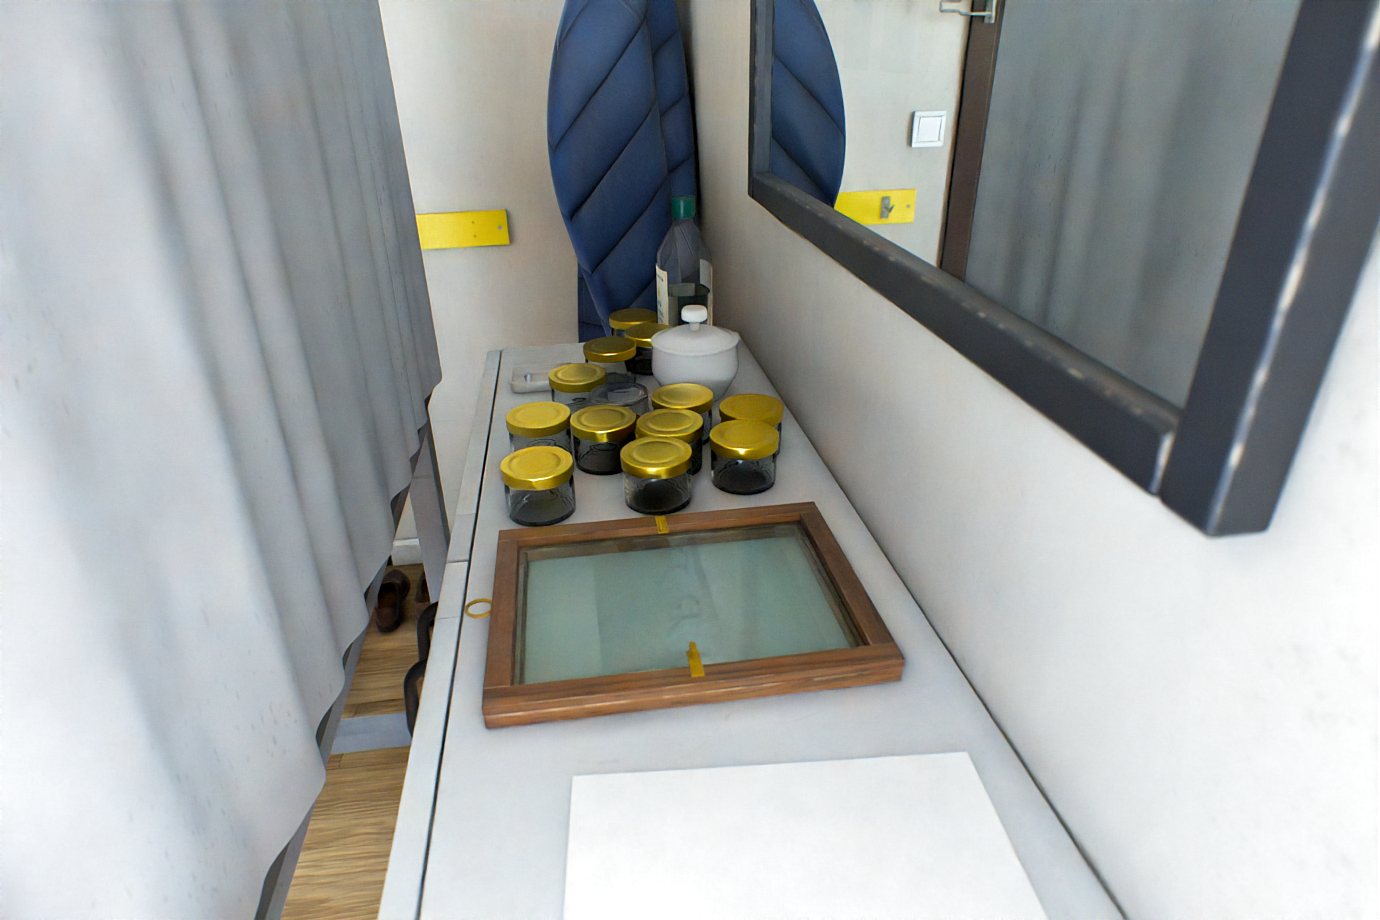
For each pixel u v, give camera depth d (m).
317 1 0.731
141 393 0.386
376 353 0.854
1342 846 0.252
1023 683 0.437
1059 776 0.408
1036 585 0.416
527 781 0.438
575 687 0.476
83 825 0.306
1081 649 0.381
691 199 0.944
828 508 0.685
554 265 2.026
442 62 1.795
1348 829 0.250
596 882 0.382
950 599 0.519
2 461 0.276
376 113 0.935
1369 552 0.236
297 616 0.571
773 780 0.432
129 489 0.376
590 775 0.439
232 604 0.455
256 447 0.522
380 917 0.372
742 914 0.365
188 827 0.378
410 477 0.937
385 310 0.918
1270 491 0.258
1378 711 0.237
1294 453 0.252
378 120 0.943
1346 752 0.248
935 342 0.511
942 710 0.475
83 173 0.352
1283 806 0.273
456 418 2.172
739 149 1.013
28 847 0.283
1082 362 0.336
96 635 0.319
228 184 0.516
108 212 0.365
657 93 1.251
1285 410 0.244
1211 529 0.263
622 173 1.183
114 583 0.345
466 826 0.413
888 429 0.601
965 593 0.497
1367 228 0.220
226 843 0.437
